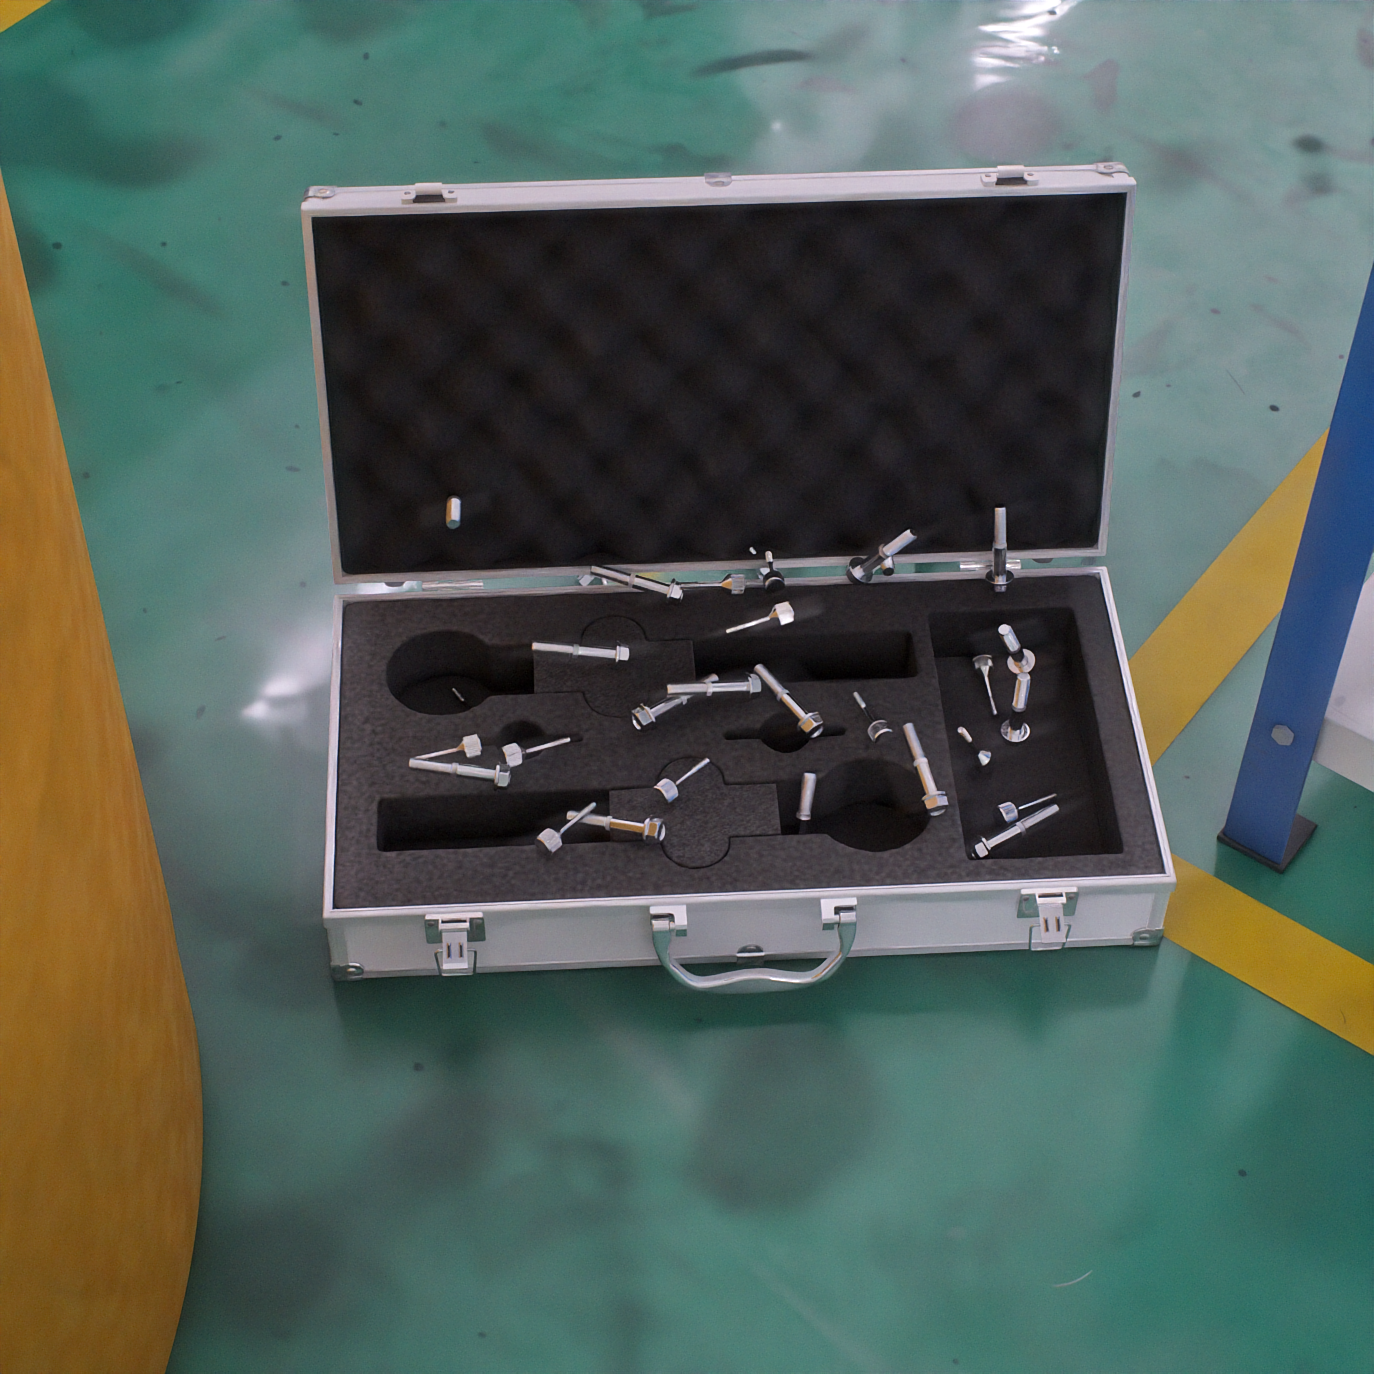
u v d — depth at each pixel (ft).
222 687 4.935
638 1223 4.211
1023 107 6.102
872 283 4.622
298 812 4.744
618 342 4.660
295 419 5.408
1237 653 5.013
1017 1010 4.483
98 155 5.953
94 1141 3.511
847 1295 4.132
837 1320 4.104
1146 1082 4.392
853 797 4.679
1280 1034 4.457
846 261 4.583
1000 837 4.599
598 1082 4.381
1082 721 4.789
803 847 4.471
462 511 4.821
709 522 4.854
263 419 5.407
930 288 4.664
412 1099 4.350
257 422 5.401
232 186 5.895
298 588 5.101
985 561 5.166
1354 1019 4.475
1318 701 4.352
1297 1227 4.218
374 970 4.488
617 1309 4.112
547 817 4.599
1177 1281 4.154
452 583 4.849
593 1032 4.445
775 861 4.450
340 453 4.717
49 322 5.594
